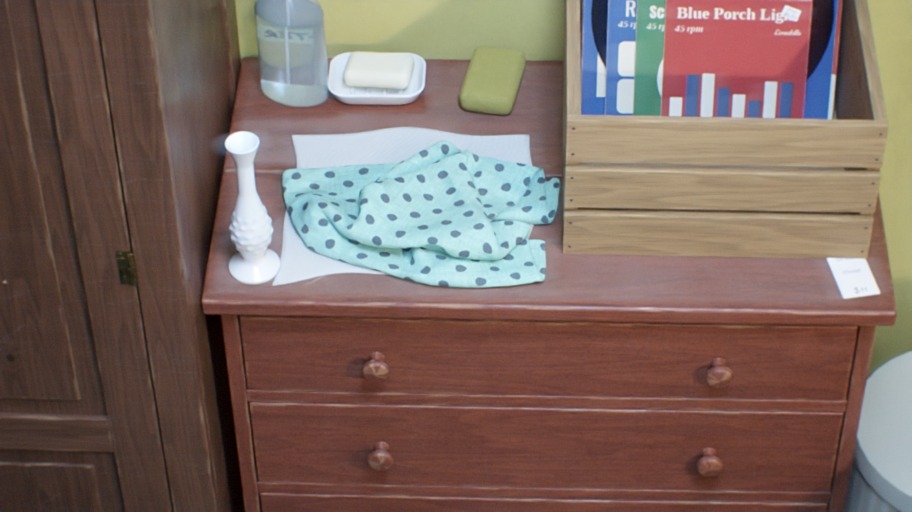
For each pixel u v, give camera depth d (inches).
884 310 100.73
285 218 105.46
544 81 112.80
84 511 108.87
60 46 88.26
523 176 106.53
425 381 105.90
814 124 97.56
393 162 108.33
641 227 102.22
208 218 106.05
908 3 111.49
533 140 109.47
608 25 107.01
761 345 103.45
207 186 105.52
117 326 99.43
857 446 121.40
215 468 107.76
